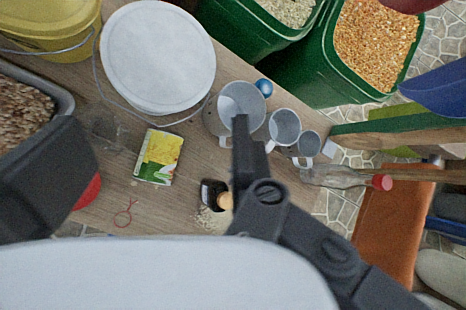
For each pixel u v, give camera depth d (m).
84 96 0.498
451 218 1.857
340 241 0.063
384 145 0.483
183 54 0.410
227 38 0.822
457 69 0.265
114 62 0.372
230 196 0.455
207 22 0.800
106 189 0.506
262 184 0.076
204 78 0.423
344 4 0.757
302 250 0.063
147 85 0.388
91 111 0.501
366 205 0.640
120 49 0.376
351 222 1.766
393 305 0.056
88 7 0.361
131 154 0.525
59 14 0.351
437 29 2.158
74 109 0.491
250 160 0.079
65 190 0.099
